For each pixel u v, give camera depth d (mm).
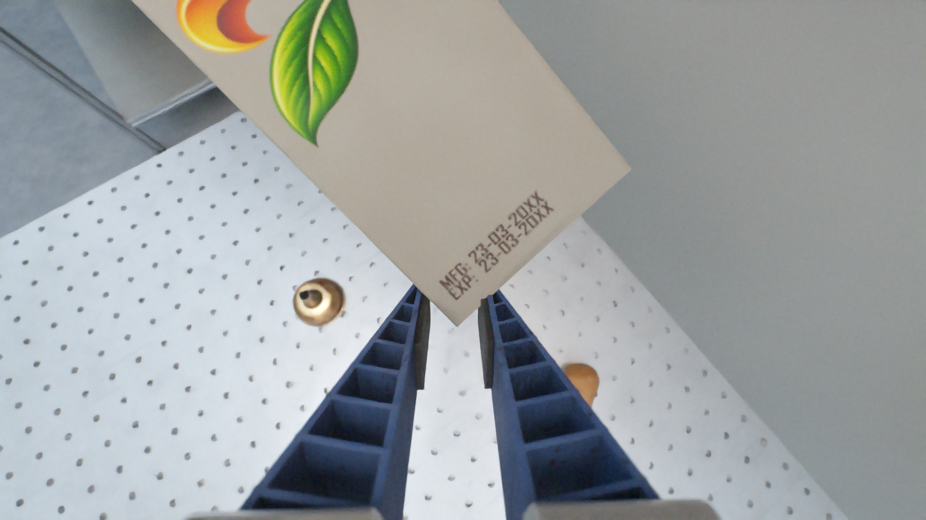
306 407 672
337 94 98
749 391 662
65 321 687
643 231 643
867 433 500
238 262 730
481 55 98
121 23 1628
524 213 106
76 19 1625
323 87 97
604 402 682
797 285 455
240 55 95
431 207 104
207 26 93
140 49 1594
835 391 503
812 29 304
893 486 517
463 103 100
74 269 714
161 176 775
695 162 473
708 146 444
